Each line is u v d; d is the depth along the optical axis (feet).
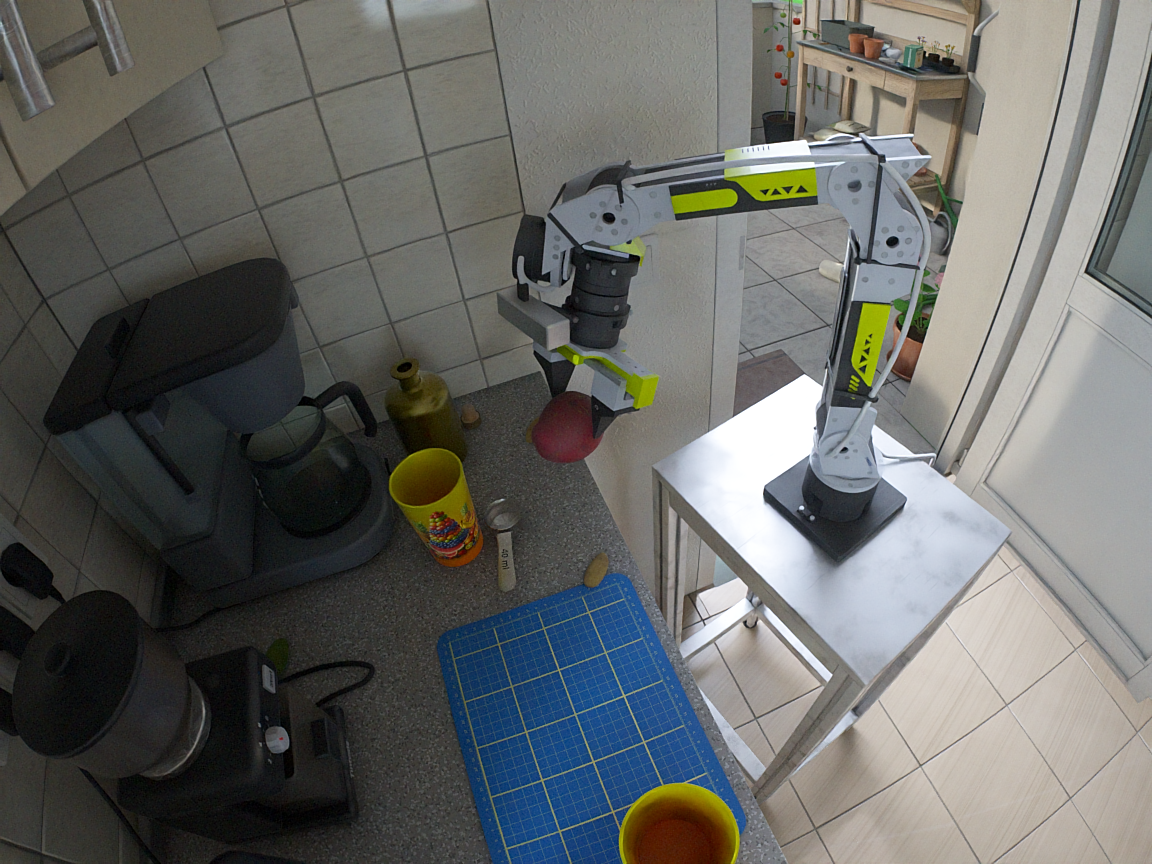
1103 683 3.787
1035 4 3.026
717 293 3.013
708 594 5.144
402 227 2.229
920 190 9.265
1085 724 3.595
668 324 3.039
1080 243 3.309
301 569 2.075
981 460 4.975
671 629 3.732
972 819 3.343
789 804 3.740
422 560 2.202
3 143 0.471
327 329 2.392
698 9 2.012
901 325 6.674
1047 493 4.324
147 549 2.141
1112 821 2.956
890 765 3.801
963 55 7.748
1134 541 3.495
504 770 1.599
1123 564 3.632
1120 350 3.291
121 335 1.565
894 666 3.173
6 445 1.429
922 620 1.976
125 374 1.430
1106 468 3.656
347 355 2.508
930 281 8.328
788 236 9.654
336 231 2.138
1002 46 3.485
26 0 0.486
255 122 1.761
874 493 2.249
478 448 2.605
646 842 1.402
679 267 2.824
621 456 3.592
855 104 10.915
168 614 2.049
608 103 2.174
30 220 1.591
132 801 1.047
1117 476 3.565
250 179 1.881
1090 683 3.828
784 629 4.341
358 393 2.207
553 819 1.481
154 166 1.702
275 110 1.771
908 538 2.242
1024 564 4.667
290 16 1.586
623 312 1.918
